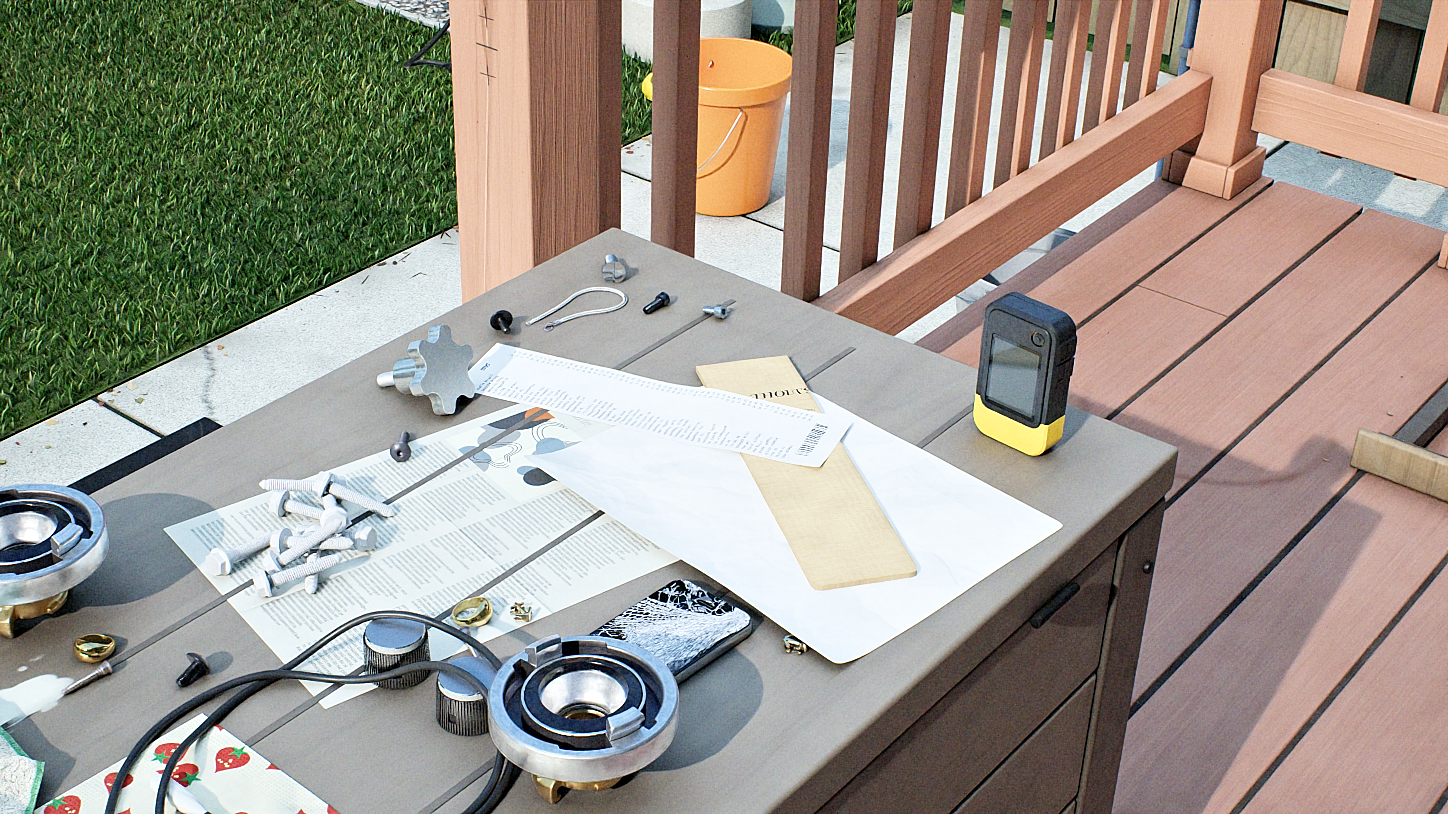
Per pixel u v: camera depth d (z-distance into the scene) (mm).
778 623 1165
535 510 1270
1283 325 2664
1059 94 2671
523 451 1328
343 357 3332
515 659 1052
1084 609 1329
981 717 1248
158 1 4680
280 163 3938
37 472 3016
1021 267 3300
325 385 1393
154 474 1293
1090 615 1342
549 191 1716
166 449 1329
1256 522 2267
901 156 2427
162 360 3309
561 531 1251
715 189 3779
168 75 4337
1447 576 2188
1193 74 2932
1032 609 1242
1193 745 1939
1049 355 1295
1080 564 1282
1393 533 2256
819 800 1089
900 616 1186
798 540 1242
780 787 1059
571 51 1675
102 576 1199
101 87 4271
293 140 4026
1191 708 1986
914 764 1188
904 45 4606
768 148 3769
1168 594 2146
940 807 1246
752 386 1399
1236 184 2986
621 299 1512
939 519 1274
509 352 1438
